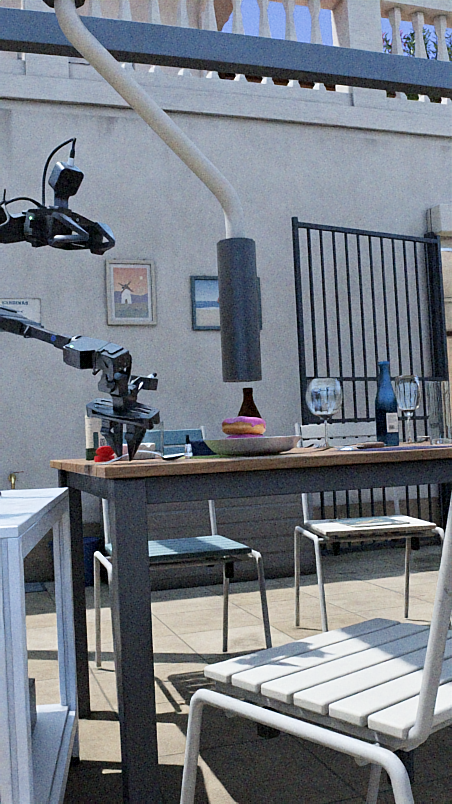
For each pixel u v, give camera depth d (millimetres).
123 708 1404
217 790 1738
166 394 4885
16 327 1584
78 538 2278
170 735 2086
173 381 4904
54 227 1272
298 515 4435
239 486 1511
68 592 1924
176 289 4944
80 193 4789
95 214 4810
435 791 1676
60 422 4675
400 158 5507
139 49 3412
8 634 1050
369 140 5438
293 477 1546
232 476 1507
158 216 4934
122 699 1410
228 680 1131
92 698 2423
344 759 1875
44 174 1384
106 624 3430
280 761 1883
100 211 4821
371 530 2785
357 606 3562
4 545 1056
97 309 4782
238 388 5034
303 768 1835
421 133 5542
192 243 4994
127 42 3396
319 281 5255
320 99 5349
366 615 3376
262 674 1117
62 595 1929
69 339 1527
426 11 5716
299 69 3649
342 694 1014
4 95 4638
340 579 4251
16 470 4580
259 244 5136
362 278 5357
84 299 4760
